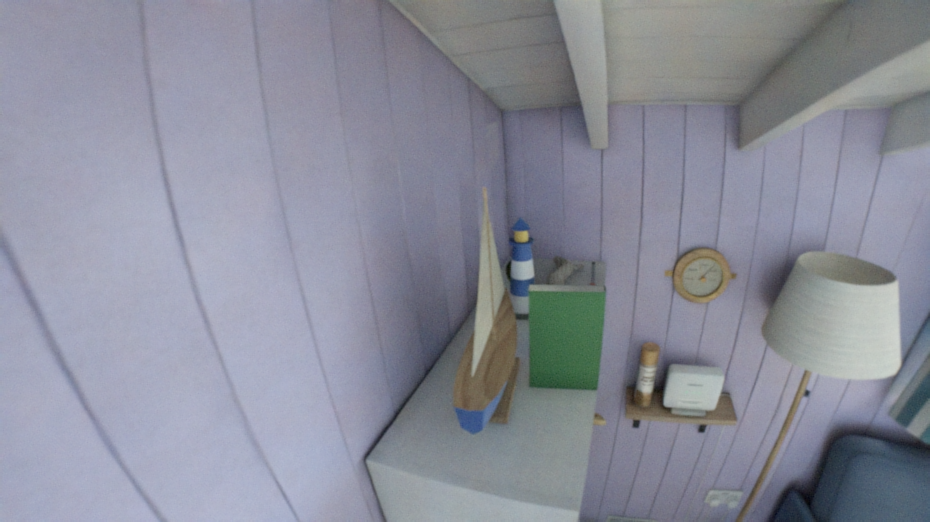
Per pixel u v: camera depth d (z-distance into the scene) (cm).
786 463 106.8
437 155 70.0
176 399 25.9
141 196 23.5
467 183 85.0
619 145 100.0
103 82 19.7
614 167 102.5
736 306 100.3
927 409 74.0
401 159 58.1
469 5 53.8
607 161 102.6
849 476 86.4
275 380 36.2
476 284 93.4
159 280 25.1
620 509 141.8
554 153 107.5
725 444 114.5
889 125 69.3
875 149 72.3
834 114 74.0
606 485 139.9
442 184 72.6
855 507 86.2
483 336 53.3
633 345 116.9
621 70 75.0
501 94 96.0
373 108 50.5
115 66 20.3
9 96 15.4
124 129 21.7
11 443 15.8
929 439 74.1
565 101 99.3
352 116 46.4
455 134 77.6
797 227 86.6
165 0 22.7
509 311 66.7
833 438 97.6
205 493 27.2
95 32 18.7
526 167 112.0
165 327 25.5
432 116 67.3
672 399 106.4
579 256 114.6
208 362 29.1
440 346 74.6
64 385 18.0
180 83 25.4
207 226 29.0
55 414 17.4
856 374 62.5
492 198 103.1
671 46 60.9
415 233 63.3
